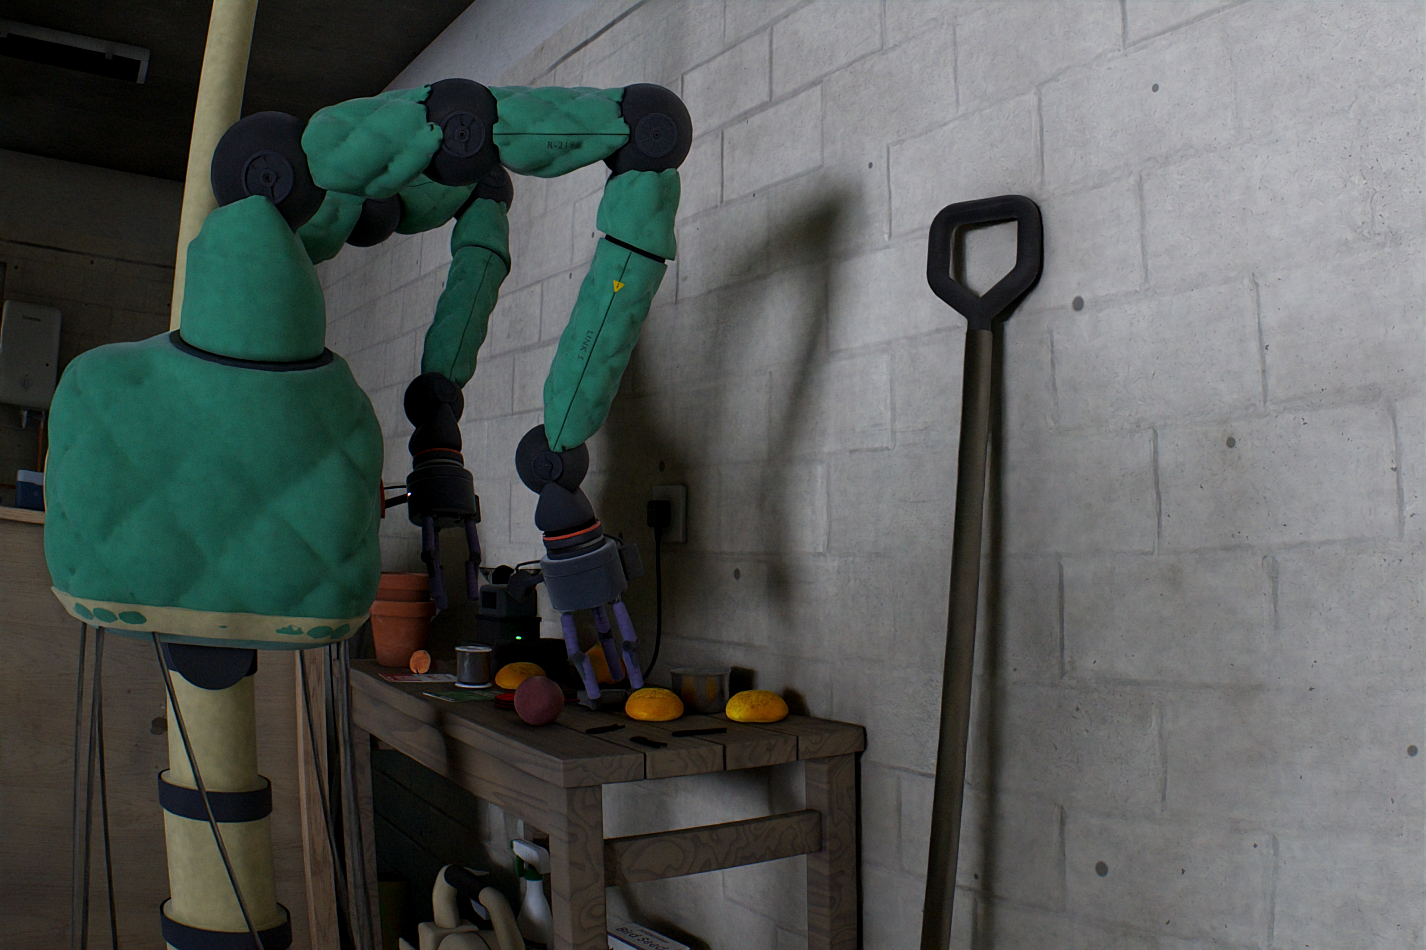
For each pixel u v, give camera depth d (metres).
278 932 0.973
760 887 1.434
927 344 1.361
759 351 1.623
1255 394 1.011
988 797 1.165
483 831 2.145
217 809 0.971
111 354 0.960
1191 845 0.962
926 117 1.424
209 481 0.959
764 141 1.694
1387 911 0.793
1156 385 1.099
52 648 1.548
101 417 0.931
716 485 1.656
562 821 1.086
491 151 1.104
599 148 1.146
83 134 3.642
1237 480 1.010
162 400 0.956
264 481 0.989
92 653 1.591
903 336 1.395
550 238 2.227
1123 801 1.032
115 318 3.937
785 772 1.434
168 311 4.080
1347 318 0.951
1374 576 0.885
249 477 0.982
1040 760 1.122
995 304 1.230
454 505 1.327
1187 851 0.963
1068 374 1.188
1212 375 1.051
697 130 1.848
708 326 1.735
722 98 1.804
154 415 0.947
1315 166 0.999
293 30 2.930
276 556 0.976
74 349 3.807
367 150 1.043
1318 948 0.831
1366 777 0.846
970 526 1.160
